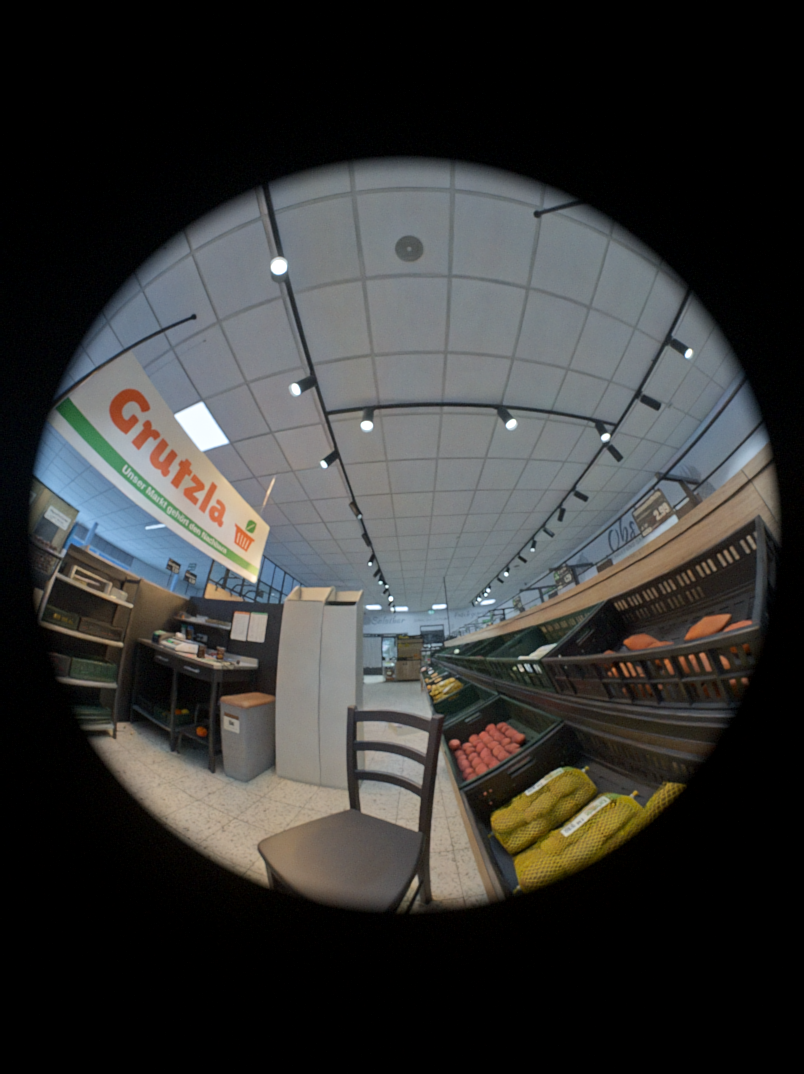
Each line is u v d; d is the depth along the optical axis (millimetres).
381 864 225
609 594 696
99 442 507
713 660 112
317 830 329
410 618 11149
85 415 386
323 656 1522
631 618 542
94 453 490
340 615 1686
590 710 361
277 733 1190
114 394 522
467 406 1916
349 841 304
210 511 1487
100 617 864
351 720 702
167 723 908
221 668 1238
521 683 777
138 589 1155
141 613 1324
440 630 12281
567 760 403
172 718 922
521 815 258
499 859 184
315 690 1387
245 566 1932
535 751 424
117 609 1044
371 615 11292
